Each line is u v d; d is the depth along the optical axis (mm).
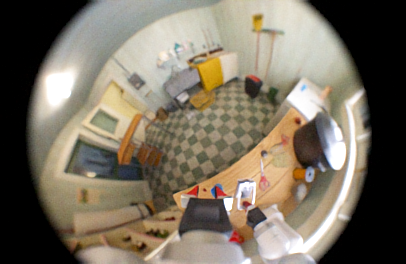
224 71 1575
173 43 955
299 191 137
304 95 278
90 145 654
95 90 632
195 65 1342
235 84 1844
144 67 1128
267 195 258
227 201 100
